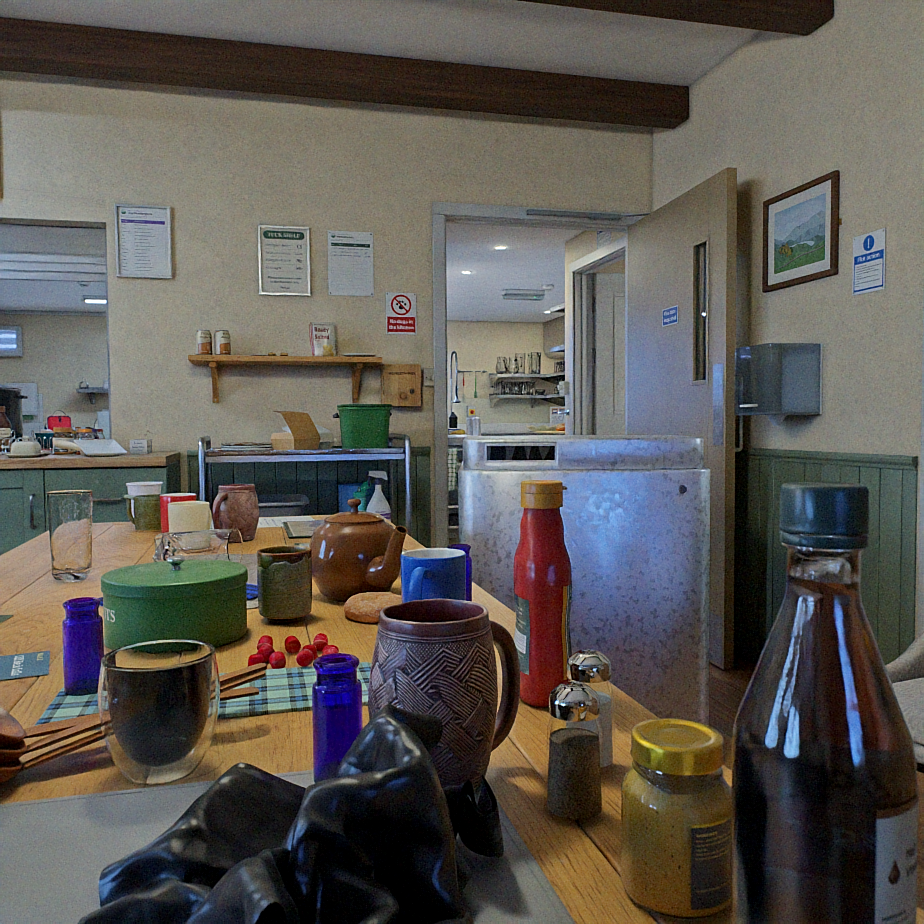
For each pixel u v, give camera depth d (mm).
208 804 469
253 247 3774
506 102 3657
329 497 3900
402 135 3918
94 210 3605
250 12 3135
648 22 3238
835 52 2900
